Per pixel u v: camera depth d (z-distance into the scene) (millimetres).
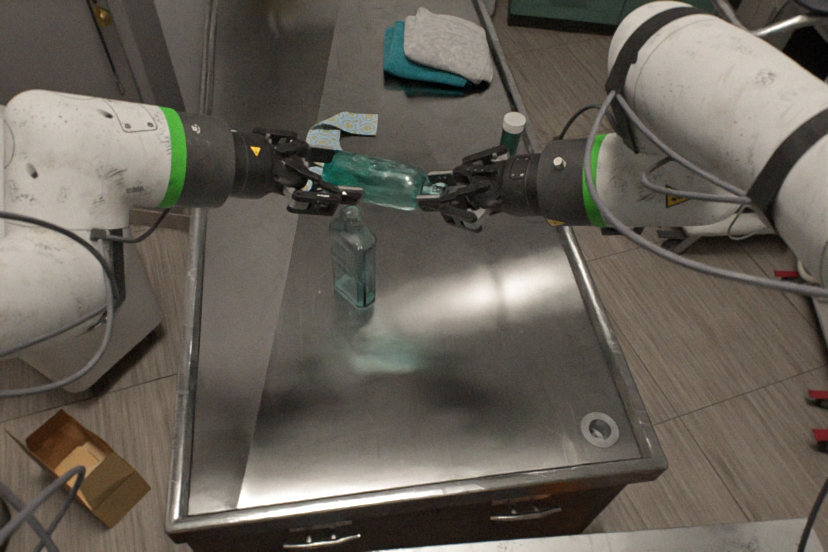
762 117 434
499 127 1285
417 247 1084
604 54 2994
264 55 1386
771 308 2148
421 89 1344
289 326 975
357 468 849
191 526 780
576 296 1039
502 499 866
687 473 1786
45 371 1679
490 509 950
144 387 1858
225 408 890
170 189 635
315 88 1327
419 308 1008
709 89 476
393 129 1264
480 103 1328
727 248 2300
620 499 1732
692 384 1957
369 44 1430
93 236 585
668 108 510
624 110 556
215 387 909
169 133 623
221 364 931
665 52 522
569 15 2953
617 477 858
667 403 1914
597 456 877
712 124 470
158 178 621
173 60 1862
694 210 637
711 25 518
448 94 1340
